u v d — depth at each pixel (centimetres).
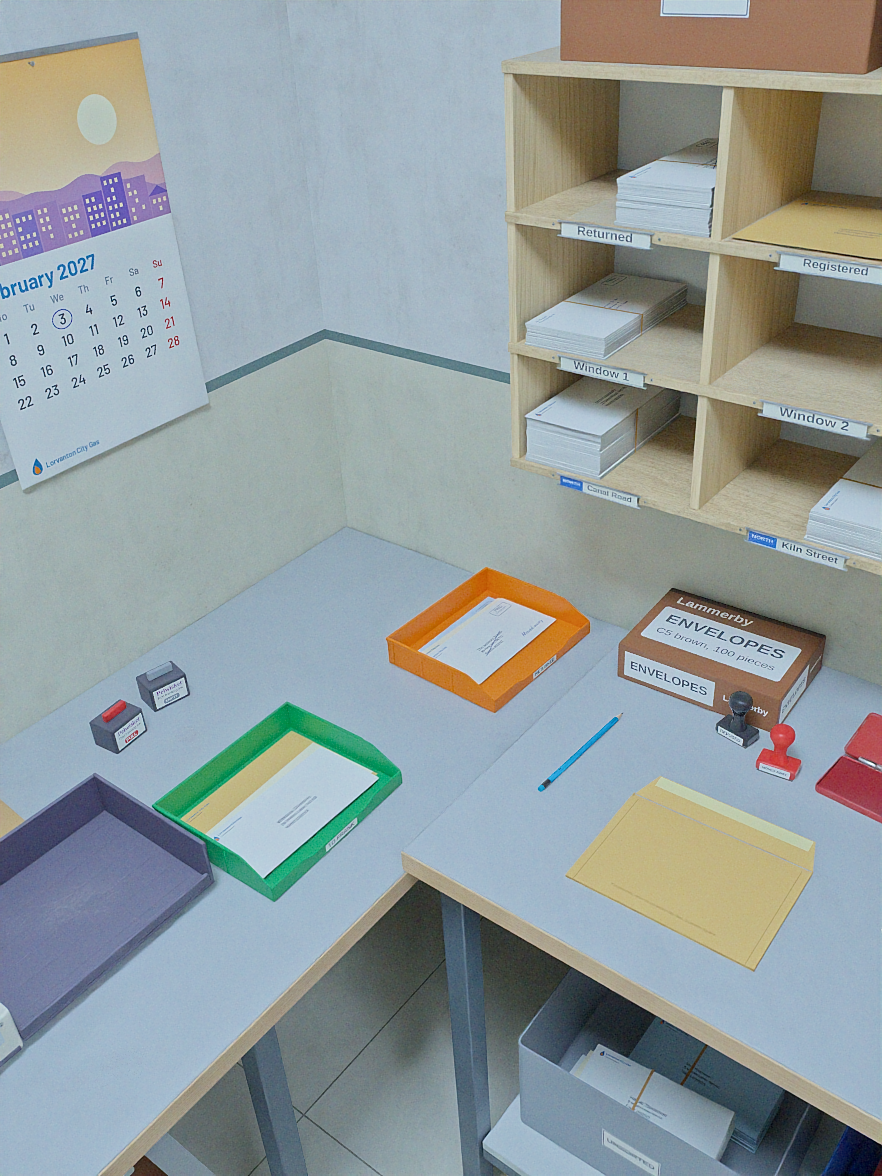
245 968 125.5
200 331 167.5
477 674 167.0
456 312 168.7
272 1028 131.0
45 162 139.1
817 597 152.1
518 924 122.5
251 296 173.4
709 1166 143.5
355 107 162.4
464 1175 174.5
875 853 126.7
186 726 162.2
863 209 116.9
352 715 162.2
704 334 117.5
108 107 143.7
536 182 126.9
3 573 153.0
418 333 175.6
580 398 141.8
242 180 165.0
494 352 167.7
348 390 192.2
